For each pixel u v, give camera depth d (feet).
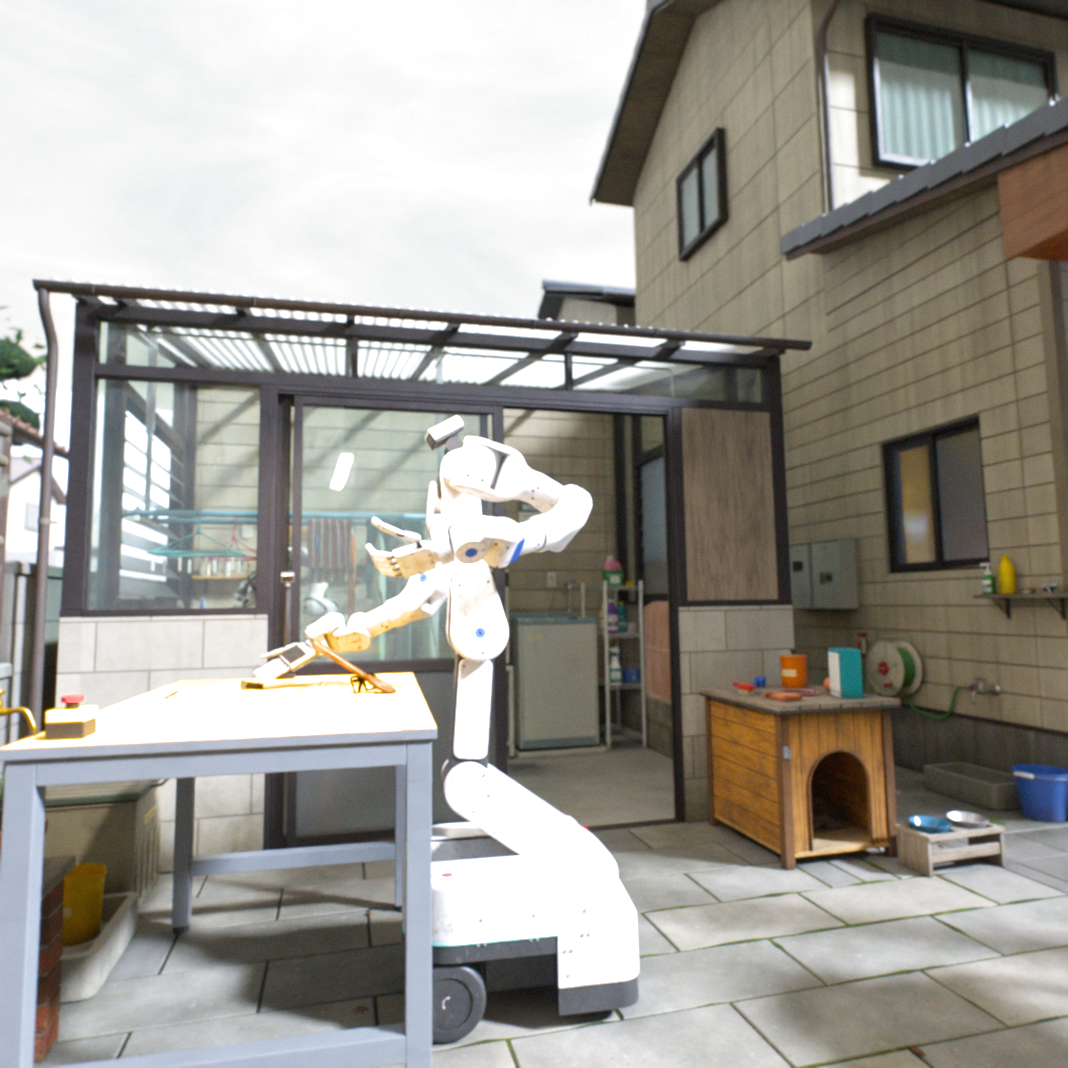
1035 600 12.452
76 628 9.843
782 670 11.750
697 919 8.176
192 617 10.212
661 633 15.075
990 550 13.328
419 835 4.883
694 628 12.088
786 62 19.662
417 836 4.880
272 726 5.107
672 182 26.423
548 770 15.497
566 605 19.403
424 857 4.876
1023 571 12.676
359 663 10.745
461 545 5.665
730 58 22.530
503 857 6.567
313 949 7.602
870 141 18.740
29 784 4.461
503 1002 6.534
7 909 4.375
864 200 15.005
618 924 6.192
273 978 7.015
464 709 6.790
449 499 6.881
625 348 12.262
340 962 7.311
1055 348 12.142
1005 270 13.087
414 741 4.935
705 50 24.103
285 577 8.590
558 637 17.363
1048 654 12.213
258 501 10.576
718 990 6.674
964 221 13.962
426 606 7.730
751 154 21.306
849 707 9.917
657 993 6.639
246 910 8.594
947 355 14.320
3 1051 4.303
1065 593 11.702
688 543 12.208
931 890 8.884
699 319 24.307
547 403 11.830
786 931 7.843
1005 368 13.066
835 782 11.224
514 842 6.626
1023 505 12.693
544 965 6.479
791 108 19.419
